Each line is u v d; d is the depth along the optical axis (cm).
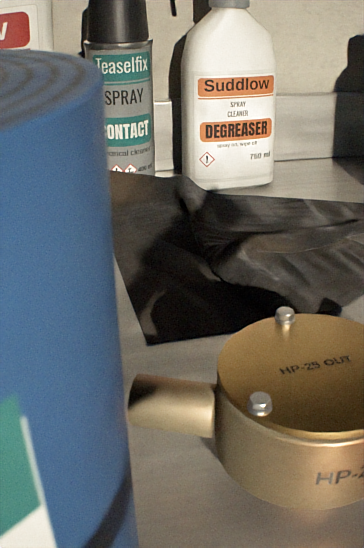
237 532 26.7
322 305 43.3
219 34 56.5
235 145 61.8
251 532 26.7
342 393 25.8
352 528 26.5
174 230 55.5
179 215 58.4
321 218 56.8
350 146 74.3
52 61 17.9
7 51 20.9
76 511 15.7
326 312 43.3
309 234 51.4
